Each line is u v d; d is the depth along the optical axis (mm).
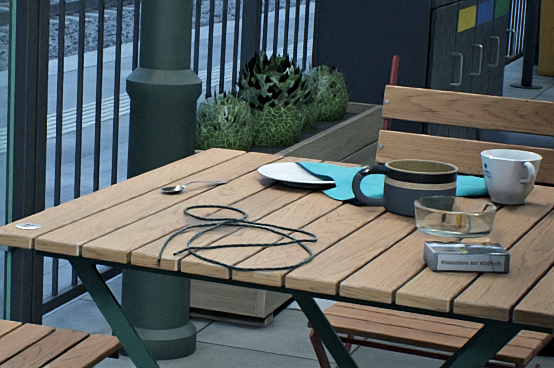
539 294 1725
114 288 4456
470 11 5857
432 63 5379
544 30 9521
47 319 4132
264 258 1838
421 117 2837
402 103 2854
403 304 1716
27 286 3684
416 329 2554
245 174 2350
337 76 4825
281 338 4045
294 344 3998
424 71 5381
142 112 3752
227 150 2525
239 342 3997
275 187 2247
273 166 2323
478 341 1769
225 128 4135
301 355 3910
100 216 2023
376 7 5408
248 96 4328
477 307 1681
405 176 2078
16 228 1940
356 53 5463
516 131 2762
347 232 1987
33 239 1905
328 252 1878
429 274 1793
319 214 2084
